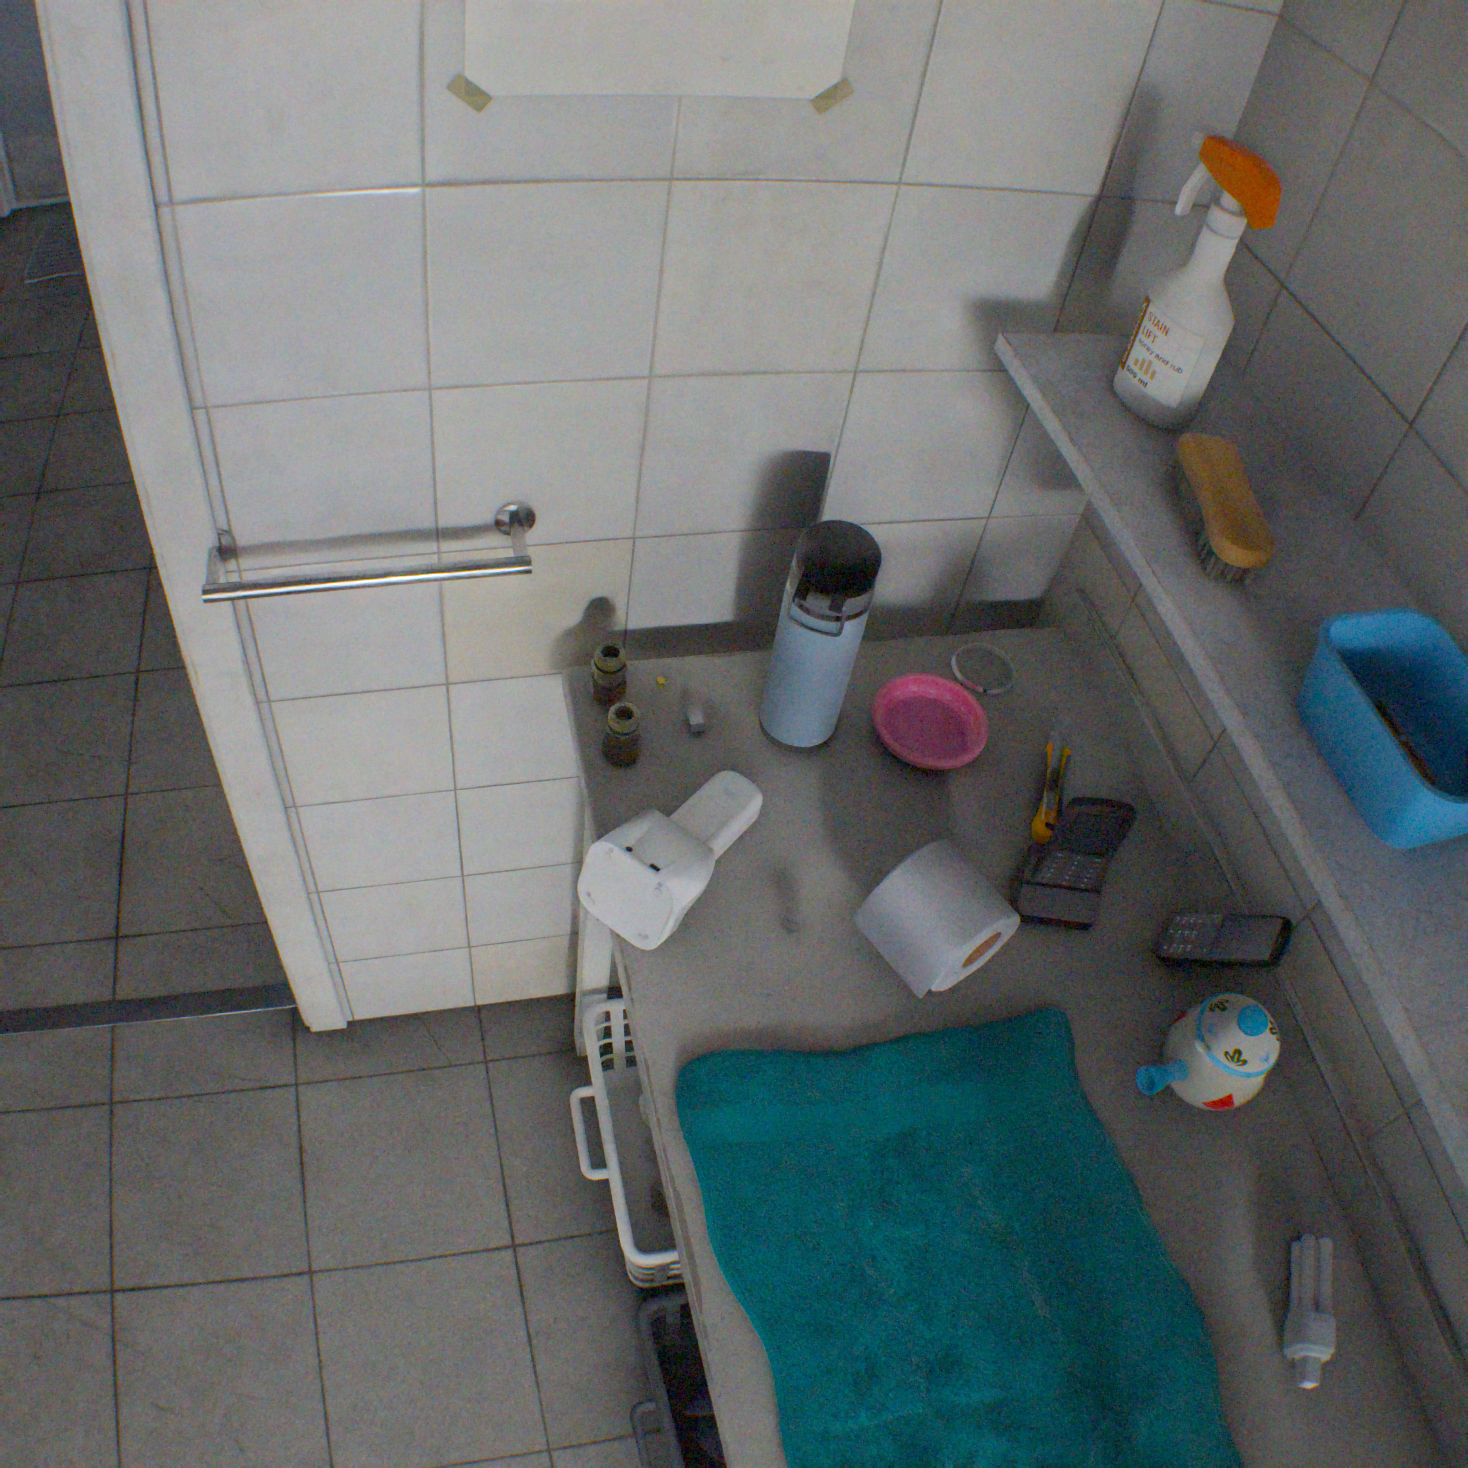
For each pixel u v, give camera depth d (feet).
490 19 2.664
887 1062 3.429
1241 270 3.423
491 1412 5.172
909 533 4.416
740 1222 3.085
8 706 7.314
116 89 2.510
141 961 6.362
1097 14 2.959
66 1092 5.819
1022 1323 2.992
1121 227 3.541
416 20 2.625
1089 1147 3.325
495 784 5.017
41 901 6.490
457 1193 5.826
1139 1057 3.550
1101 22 2.980
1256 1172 3.340
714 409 3.783
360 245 3.063
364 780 4.803
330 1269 5.488
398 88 2.750
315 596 3.995
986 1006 3.607
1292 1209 3.273
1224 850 3.842
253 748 4.444
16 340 9.810
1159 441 3.197
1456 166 2.543
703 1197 3.110
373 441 3.572
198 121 2.671
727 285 3.436
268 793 4.665
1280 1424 2.865
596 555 4.157
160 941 6.457
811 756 4.136
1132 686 4.261
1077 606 4.543
